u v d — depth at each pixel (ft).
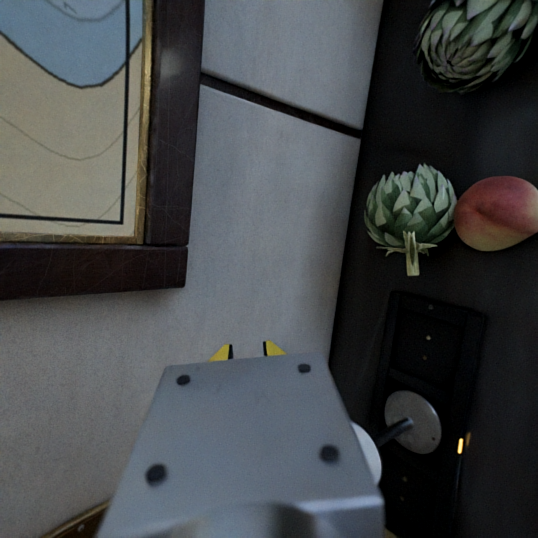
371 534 0.362
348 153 1.896
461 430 1.586
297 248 1.785
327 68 1.691
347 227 2.051
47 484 1.241
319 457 0.405
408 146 1.784
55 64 0.988
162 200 1.179
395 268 1.840
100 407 1.297
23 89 0.956
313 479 0.379
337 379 2.120
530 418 1.457
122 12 1.066
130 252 1.144
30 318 1.109
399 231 1.464
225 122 1.403
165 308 1.384
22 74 0.952
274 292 1.739
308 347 1.982
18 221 0.993
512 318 1.482
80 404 1.251
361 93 1.873
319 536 0.329
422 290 1.742
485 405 1.561
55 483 1.256
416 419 1.688
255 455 0.413
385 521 1.860
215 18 1.307
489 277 1.537
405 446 1.754
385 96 1.872
